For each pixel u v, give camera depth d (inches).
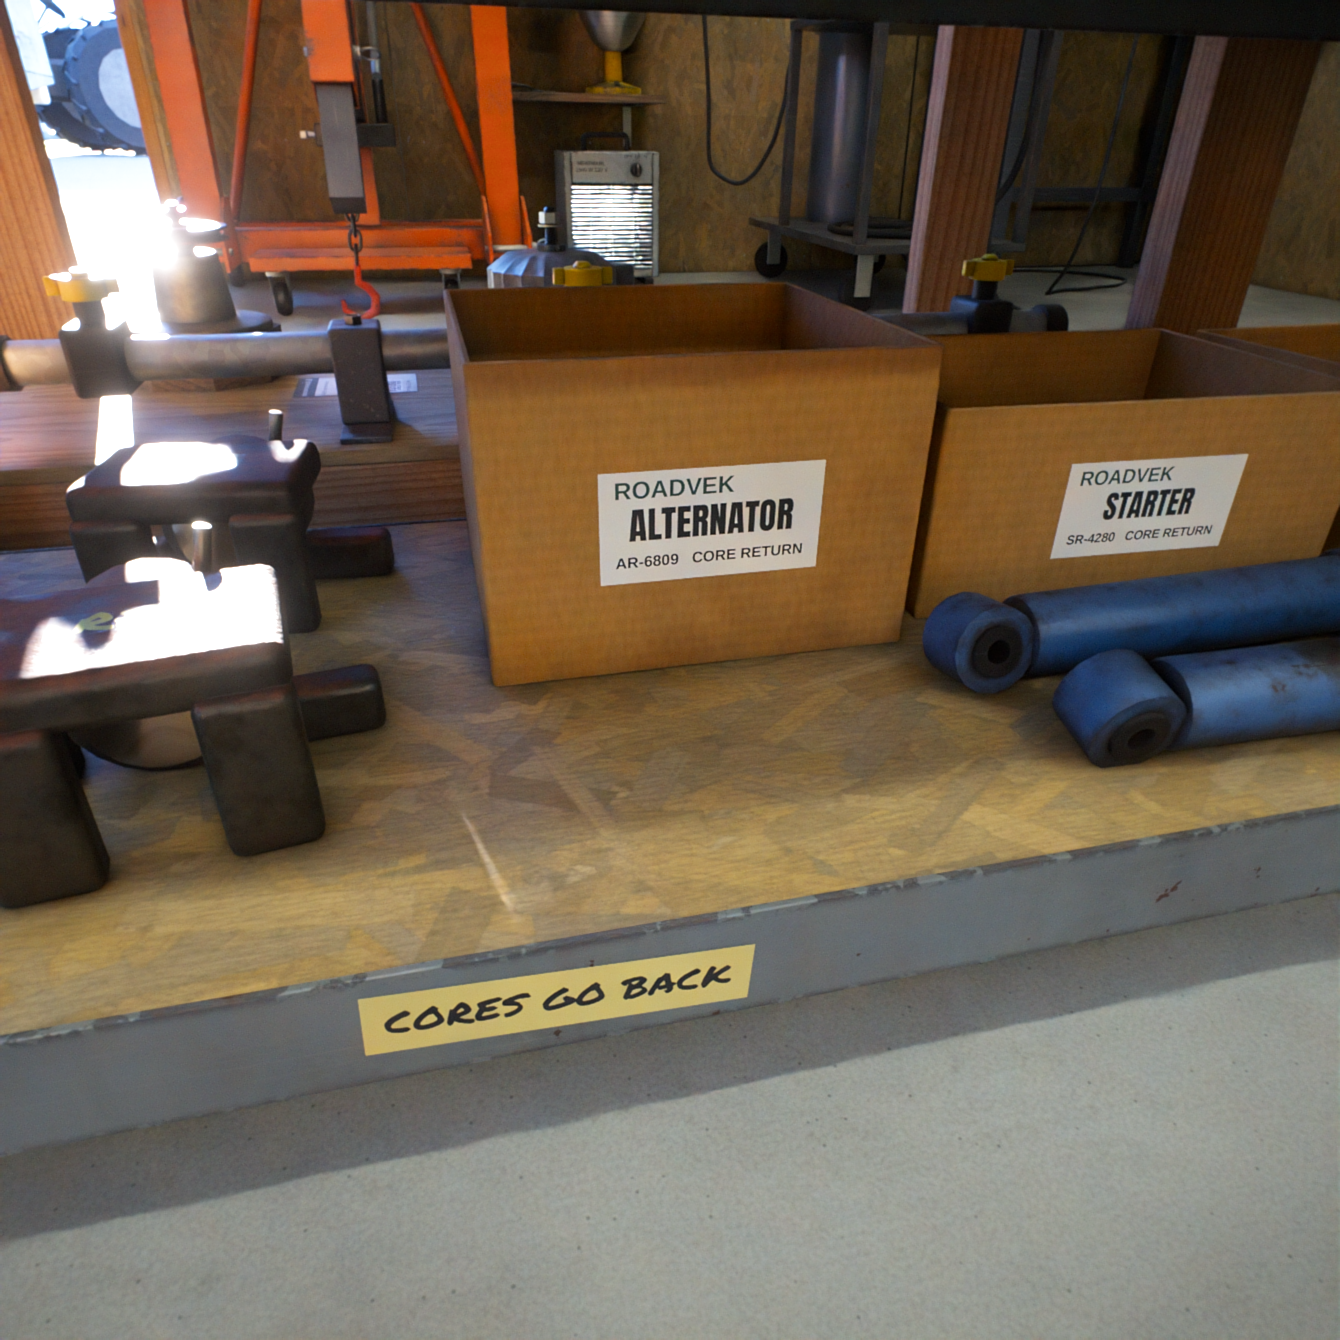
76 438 29.69
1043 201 116.14
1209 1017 18.43
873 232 88.98
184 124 78.59
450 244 89.17
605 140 104.49
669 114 104.76
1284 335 30.11
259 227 86.90
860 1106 16.65
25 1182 15.26
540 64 99.49
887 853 15.44
